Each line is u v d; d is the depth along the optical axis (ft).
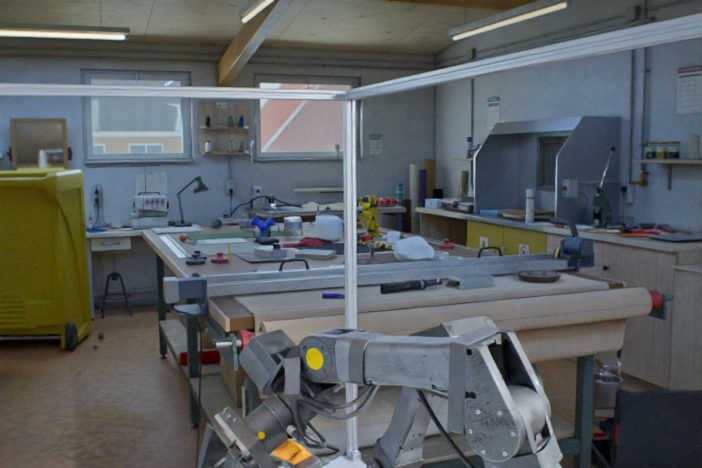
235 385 10.738
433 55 25.411
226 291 8.406
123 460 10.996
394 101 25.040
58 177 16.368
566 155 16.509
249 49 19.146
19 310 16.841
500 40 21.545
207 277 8.655
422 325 7.400
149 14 19.512
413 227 24.905
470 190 23.615
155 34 21.173
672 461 9.794
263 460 2.880
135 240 22.318
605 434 11.200
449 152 24.804
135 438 11.872
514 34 20.852
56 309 16.971
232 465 2.823
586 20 17.907
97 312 21.597
